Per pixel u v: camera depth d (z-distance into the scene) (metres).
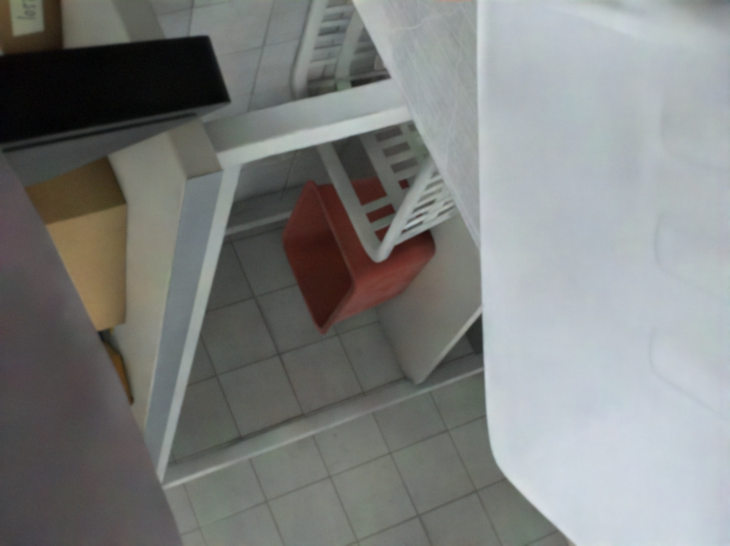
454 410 2.440
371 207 1.713
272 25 1.866
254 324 2.411
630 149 0.194
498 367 0.215
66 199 1.155
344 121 1.004
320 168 2.484
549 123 0.191
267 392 2.347
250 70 1.968
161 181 0.986
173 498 2.195
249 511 2.222
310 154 2.395
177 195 0.943
